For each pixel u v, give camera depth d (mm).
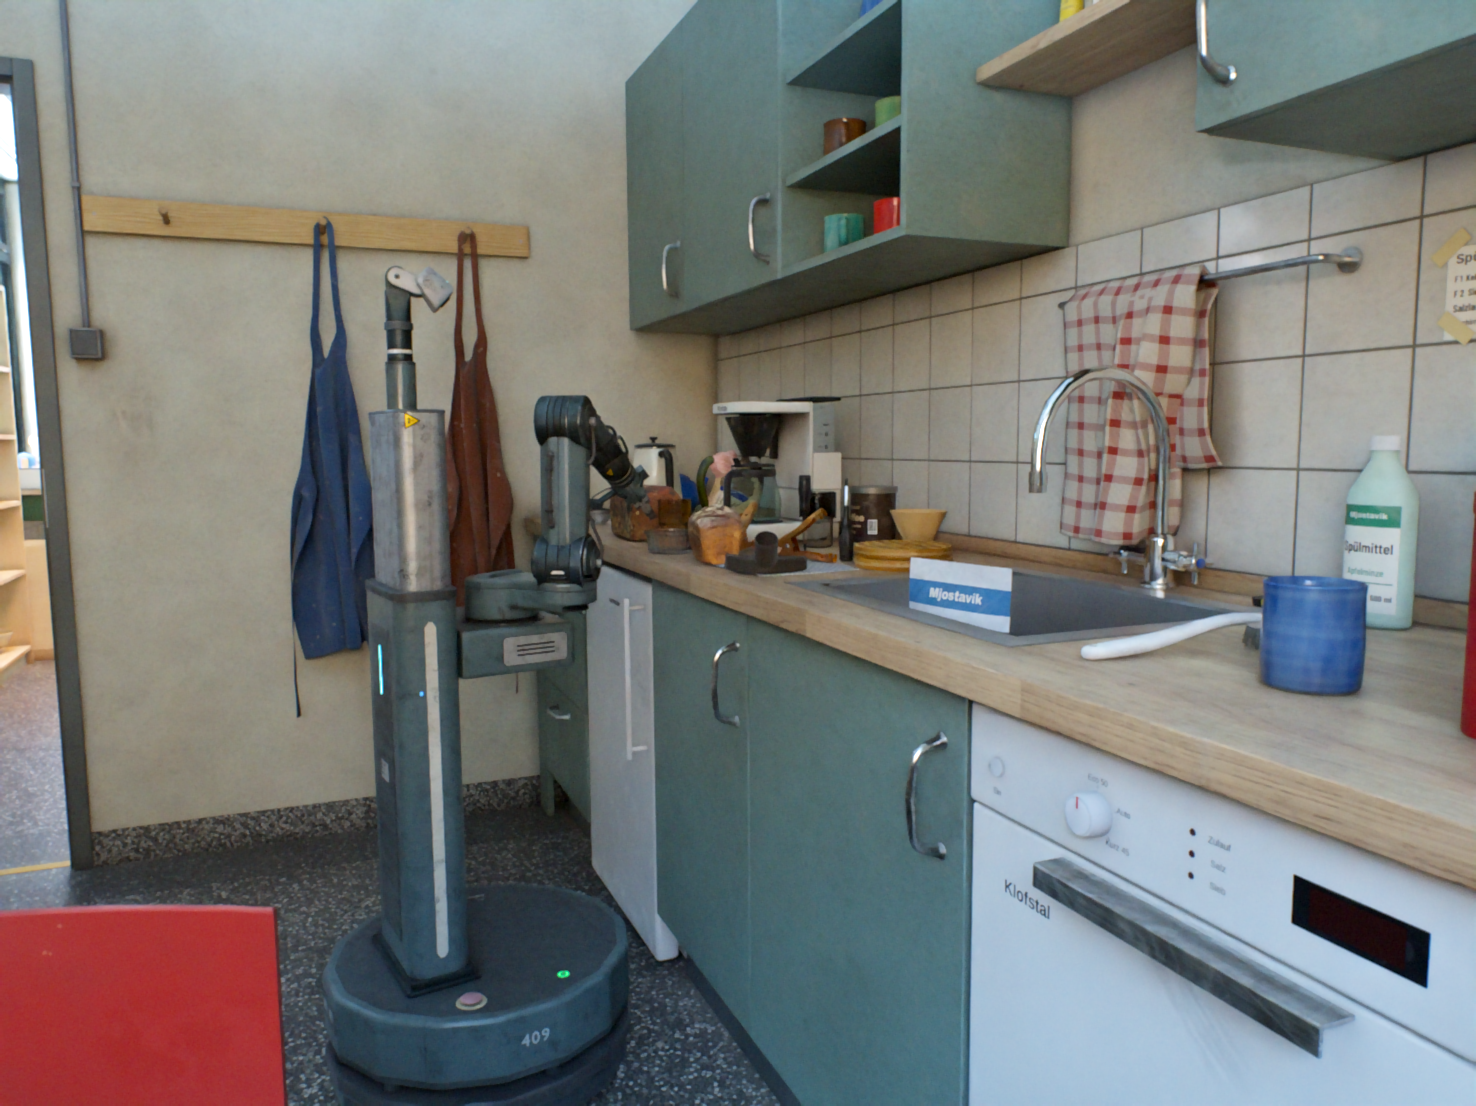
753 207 2178
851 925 1386
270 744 2982
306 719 3013
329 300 2931
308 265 2902
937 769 1175
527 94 3083
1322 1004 728
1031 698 975
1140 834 888
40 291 2661
